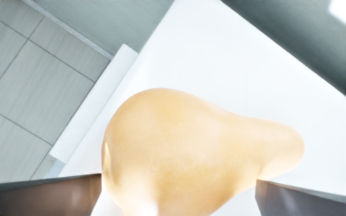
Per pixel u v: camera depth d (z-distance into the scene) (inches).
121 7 15.75
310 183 6.74
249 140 4.43
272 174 5.13
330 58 8.03
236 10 8.69
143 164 3.40
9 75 40.75
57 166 15.37
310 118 6.70
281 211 3.59
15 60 40.85
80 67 42.48
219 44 6.26
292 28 7.80
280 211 3.62
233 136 4.13
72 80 42.32
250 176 4.51
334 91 6.84
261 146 4.63
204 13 6.18
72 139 9.35
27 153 41.44
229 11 6.32
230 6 8.69
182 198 3.45
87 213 4.13
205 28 6.19
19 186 2.78
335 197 2.77
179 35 6.09
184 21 6.11
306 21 7.15
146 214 3.58
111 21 20.50
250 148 4.39
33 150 41.58
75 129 9.36
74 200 3.73
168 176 3.37
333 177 6.85
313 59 8.63
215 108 4.37
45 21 41.44
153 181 3.38
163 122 3.55
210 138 3.69
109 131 4.06
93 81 42.96
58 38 41.82
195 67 6.17
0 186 2.73
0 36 40.42
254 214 6.50
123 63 9.59
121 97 5.91
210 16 6.21
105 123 5.86
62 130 42.25
